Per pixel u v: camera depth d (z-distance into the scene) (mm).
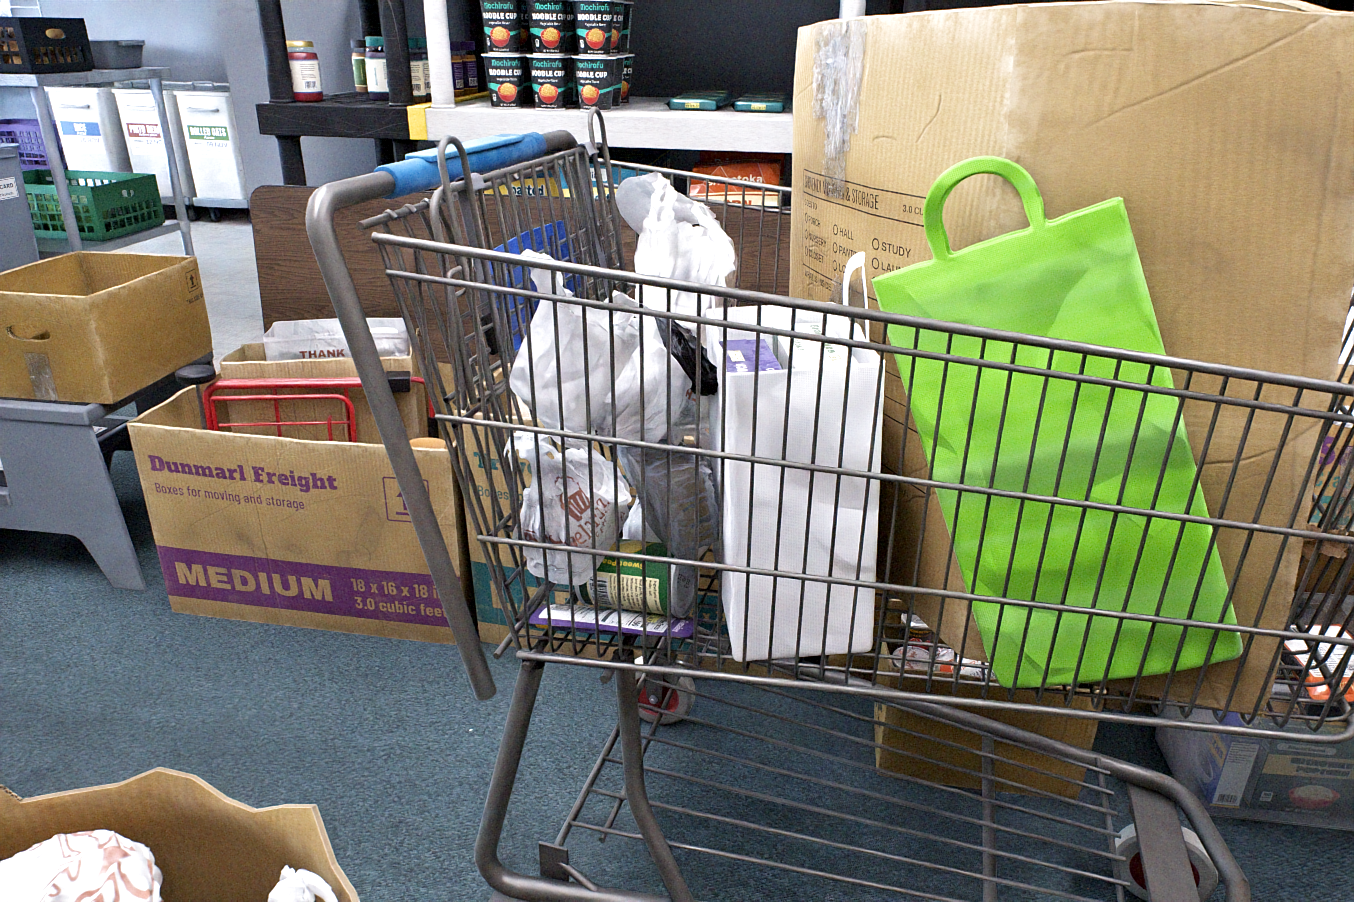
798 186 1122
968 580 841
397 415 837
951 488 759
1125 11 706
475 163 991
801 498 848
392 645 1780
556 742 1547
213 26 5695
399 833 1368
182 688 1656
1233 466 705
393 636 1799
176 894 783
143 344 1861
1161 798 1238
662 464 937
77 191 3757
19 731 1549
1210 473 771
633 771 1001
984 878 1064
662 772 1174
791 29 2330
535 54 1944
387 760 1503
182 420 1849
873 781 1478
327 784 1453
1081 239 721
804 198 1099
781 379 800
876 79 903
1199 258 730
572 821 1092
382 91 2142
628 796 1014
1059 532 796
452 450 863
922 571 952
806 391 806
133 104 5165
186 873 774
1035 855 1351
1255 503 765
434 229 813
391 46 1946
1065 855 1352
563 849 1037
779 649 910
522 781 1466
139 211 4017
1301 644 1317
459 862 1322
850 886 1296
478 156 999
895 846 1361
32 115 6096
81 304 1717
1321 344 719
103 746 1521
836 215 1014
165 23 5730
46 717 1581
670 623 893
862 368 803
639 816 1015
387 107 1986
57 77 3445
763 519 850
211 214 5420
